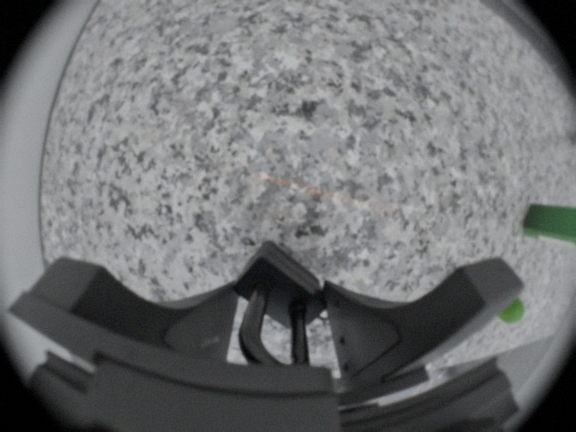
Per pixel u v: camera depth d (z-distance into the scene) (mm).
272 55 140
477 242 157
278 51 139
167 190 153
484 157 147
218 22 134
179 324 50
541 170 145
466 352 177
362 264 159
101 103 142
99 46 131
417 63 137
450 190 152
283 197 154
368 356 59
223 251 159
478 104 140
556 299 174
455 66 135
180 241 158
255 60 140
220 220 156
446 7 122
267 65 141
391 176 151
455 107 142
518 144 142
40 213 159
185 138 149
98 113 143
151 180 152
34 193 148
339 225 156
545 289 169
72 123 144
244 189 153
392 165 150
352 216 155
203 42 137
